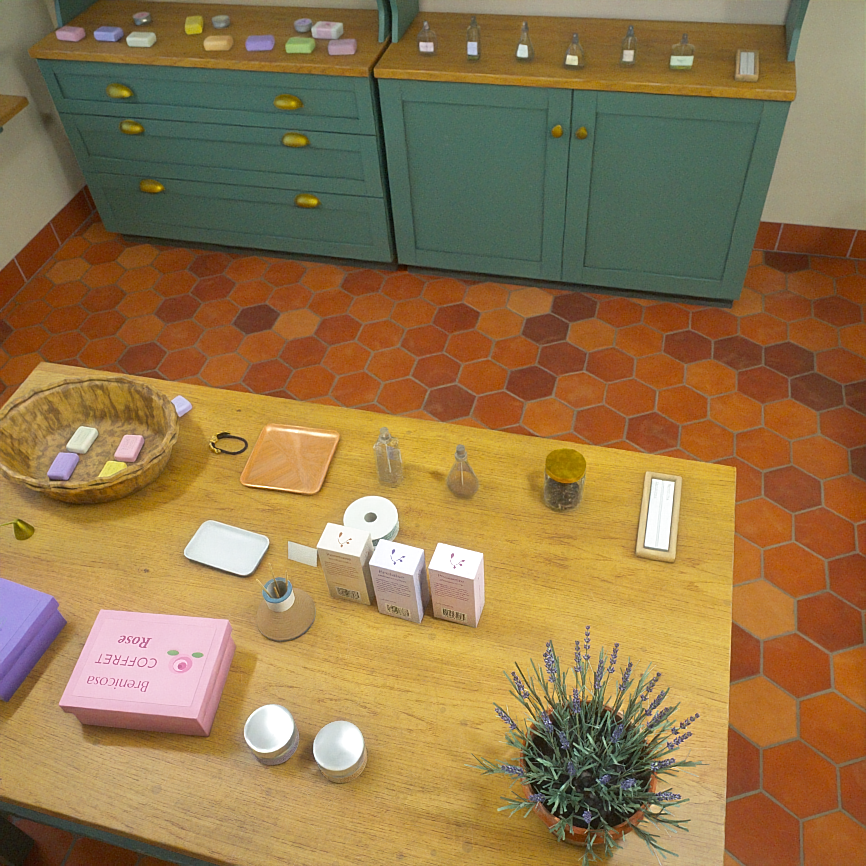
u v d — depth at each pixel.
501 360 2.803
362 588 1.264
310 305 3.072
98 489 1.408
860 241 2.990
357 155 2.777
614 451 1.477
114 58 2.725
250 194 3.004
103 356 2.953
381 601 1.258
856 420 2.518
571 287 3.013
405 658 1.232
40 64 2.836
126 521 1.443
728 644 1.213
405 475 1.471
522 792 1.091
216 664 1.174
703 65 2.382
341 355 2.873
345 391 2.750
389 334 2.932
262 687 1.216
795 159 2.838
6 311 3.170
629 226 2.702
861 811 1.772
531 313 2.958
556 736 1.026
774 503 2.332
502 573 1.321
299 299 3.101
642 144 2.490
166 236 3.263
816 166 2.836
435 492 1.441
